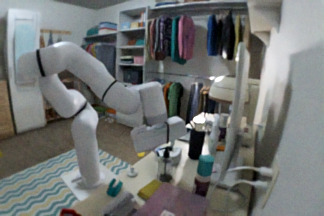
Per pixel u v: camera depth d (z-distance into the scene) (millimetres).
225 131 900
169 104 2357
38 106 2505
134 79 2937
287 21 426
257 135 1038
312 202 125
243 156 792
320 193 116
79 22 3301
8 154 1686
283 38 501
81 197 569
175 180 619
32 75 430
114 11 3280
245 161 745
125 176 626
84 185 627
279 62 568
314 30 201
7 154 1681
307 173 164
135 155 2103
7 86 2180
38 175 1459
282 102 432
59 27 2932
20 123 2249
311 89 210
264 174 343
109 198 502
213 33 2103
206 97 2212
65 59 426
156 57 2479
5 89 1967
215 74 2430
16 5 2085
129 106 471
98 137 2516
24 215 950
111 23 3110
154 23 2273
